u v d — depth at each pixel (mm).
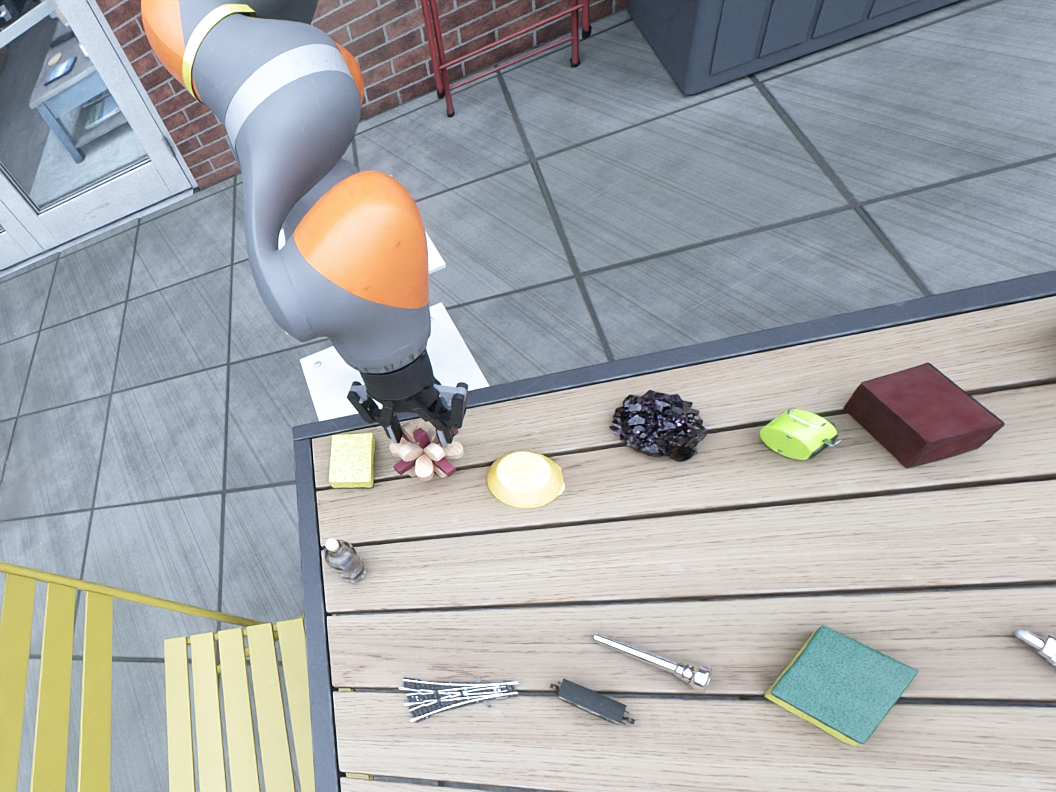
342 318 569
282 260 588
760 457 625
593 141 1755
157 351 2332
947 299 608
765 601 569
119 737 1610
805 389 633
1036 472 520
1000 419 547
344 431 906
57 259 3140
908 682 485
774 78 1560
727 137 1546
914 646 507
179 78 698
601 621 627
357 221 522
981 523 522
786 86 1531
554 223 1689
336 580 797
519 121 1944
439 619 708
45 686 910
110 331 2562
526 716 621
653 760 556
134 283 2649
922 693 492
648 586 621
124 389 2325
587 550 665
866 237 1274
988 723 468
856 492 574
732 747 533
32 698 1824
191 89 686
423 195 2004
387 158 2187
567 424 741
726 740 537
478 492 757
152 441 2100
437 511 772
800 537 578
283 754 966
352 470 838
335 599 785
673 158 1596
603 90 1827
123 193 2848
